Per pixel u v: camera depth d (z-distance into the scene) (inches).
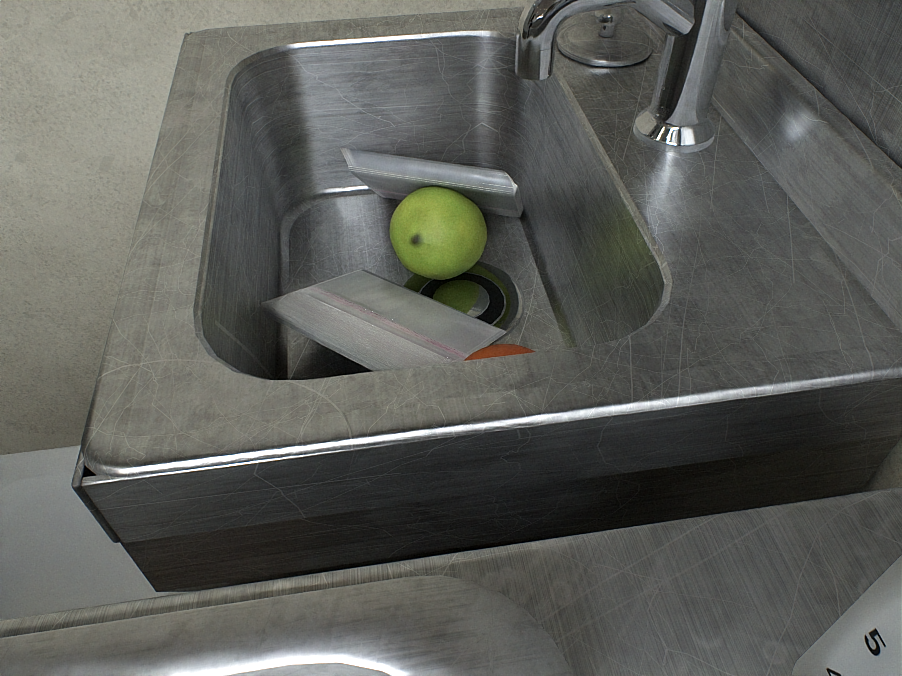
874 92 12.93
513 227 22.05
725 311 12.55
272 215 21.11
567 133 18.31
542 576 8.05
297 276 20.53
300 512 11.69
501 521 13.13
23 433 36.03
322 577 8.09
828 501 8.73
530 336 18.80
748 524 8.48
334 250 21.33
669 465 12.44
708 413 11.42
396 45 20.60
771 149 15.29
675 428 11.59
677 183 15.28
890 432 12.80
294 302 17.09
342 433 10.70
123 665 4.96
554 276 19.93
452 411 10.97
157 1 22.39
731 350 11.90
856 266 13.03
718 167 15.70
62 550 26.30
